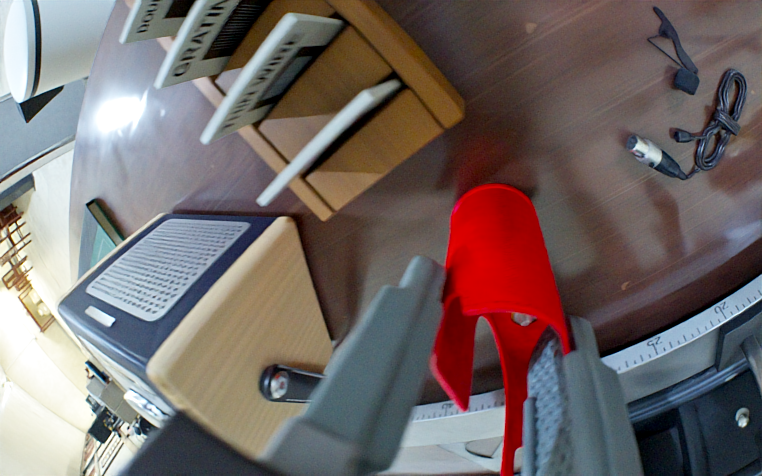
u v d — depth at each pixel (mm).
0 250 4461
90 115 169
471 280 86
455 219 130
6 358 4301
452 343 101
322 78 97
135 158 179
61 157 1602
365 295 189
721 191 96
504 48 101
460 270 94
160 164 175
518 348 176
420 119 97
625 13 77
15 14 270
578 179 120
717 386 136
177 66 79
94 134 179
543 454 61
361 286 185
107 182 204
